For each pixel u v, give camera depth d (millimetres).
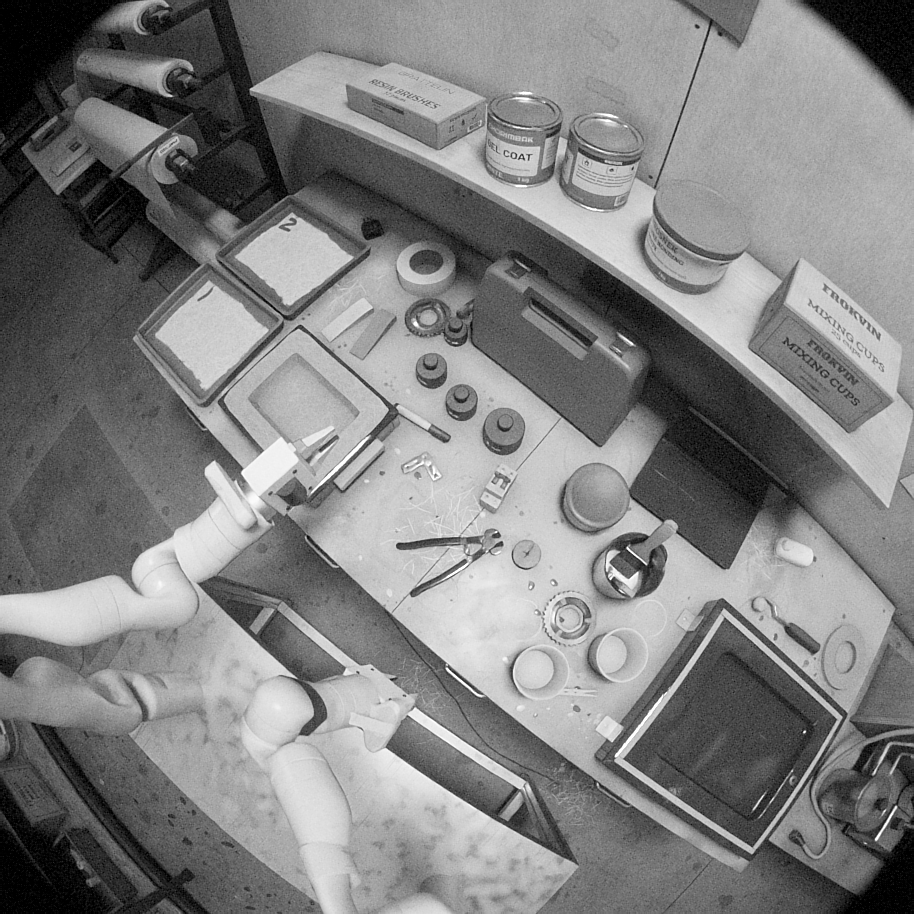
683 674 834
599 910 1388
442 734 1510
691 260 567
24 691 360
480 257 1198
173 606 536
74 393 2053
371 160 1163
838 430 575
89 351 2127
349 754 900
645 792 768
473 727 1644
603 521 913
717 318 624
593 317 823
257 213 1999
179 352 1120
